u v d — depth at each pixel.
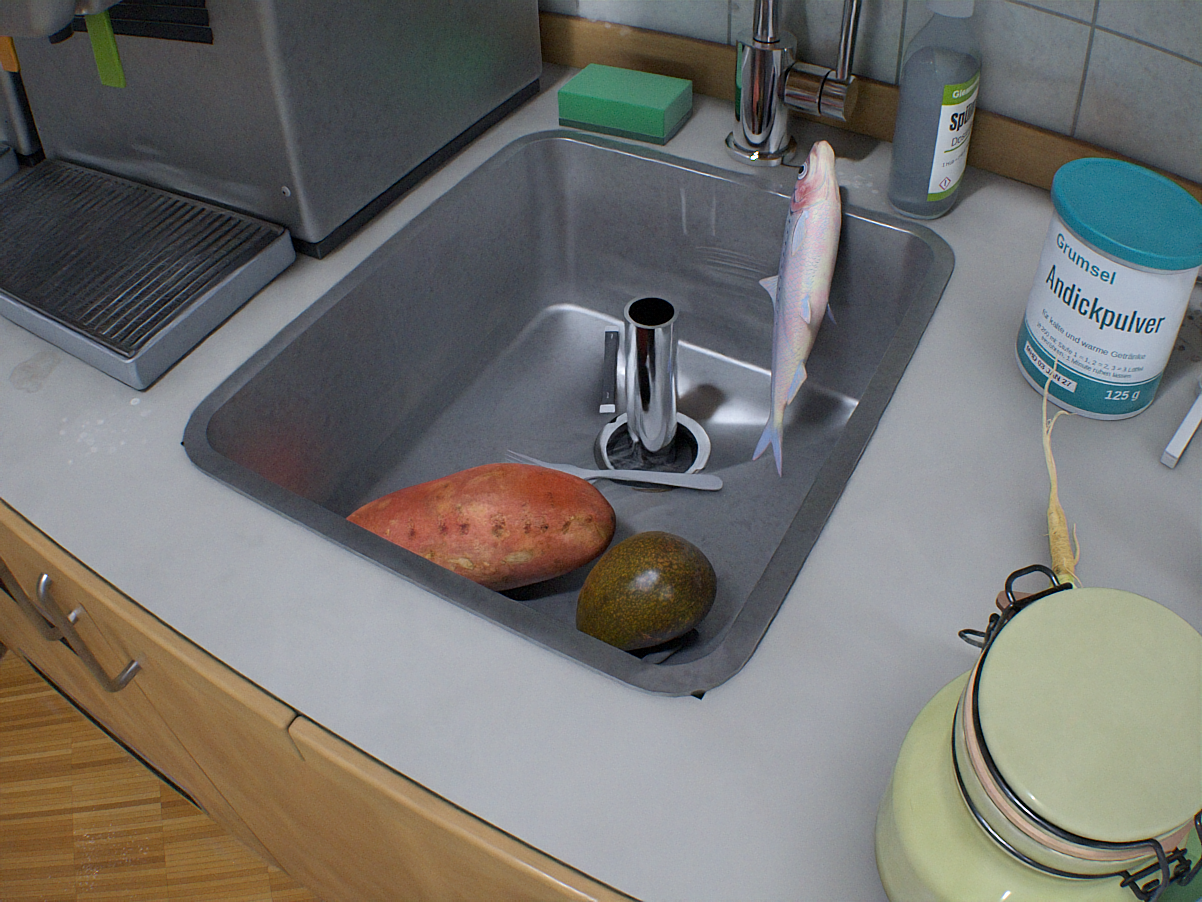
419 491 0.674
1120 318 0.516
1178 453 0.532
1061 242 0.527
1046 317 0.558
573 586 0.711
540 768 0.430
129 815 1.310
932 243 0.691
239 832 1.125
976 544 0.508
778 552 0.506
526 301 0.893
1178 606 0.469
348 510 0.757
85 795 1.328
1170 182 0.532
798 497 0.762
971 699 0.321
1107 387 0.549
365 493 0.771
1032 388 0.589
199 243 0.681
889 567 0.500
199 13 0.586
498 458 0.801
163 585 0.505
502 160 0.785
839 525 0.521
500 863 0.406
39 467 0.569
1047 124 0.724
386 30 0.665
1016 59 0.703
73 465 0.570
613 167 0.801
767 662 0.465
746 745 0.435
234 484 0.550
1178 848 0.317
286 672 0.467
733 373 0.861
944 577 0.494
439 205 0.742
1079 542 0.504
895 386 0.591
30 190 0.765
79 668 0.987
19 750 1.374
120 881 1.230
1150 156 0.689
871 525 0.520
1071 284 0.528
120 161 0.753
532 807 0.417
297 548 0.522
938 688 0.449
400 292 0.724
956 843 0.327
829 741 0.434
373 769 0.431
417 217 0.732
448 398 0.833
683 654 0.668
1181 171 0.681
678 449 0.811
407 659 0.472
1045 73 0.697
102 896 1.209
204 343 0.646
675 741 0.438
